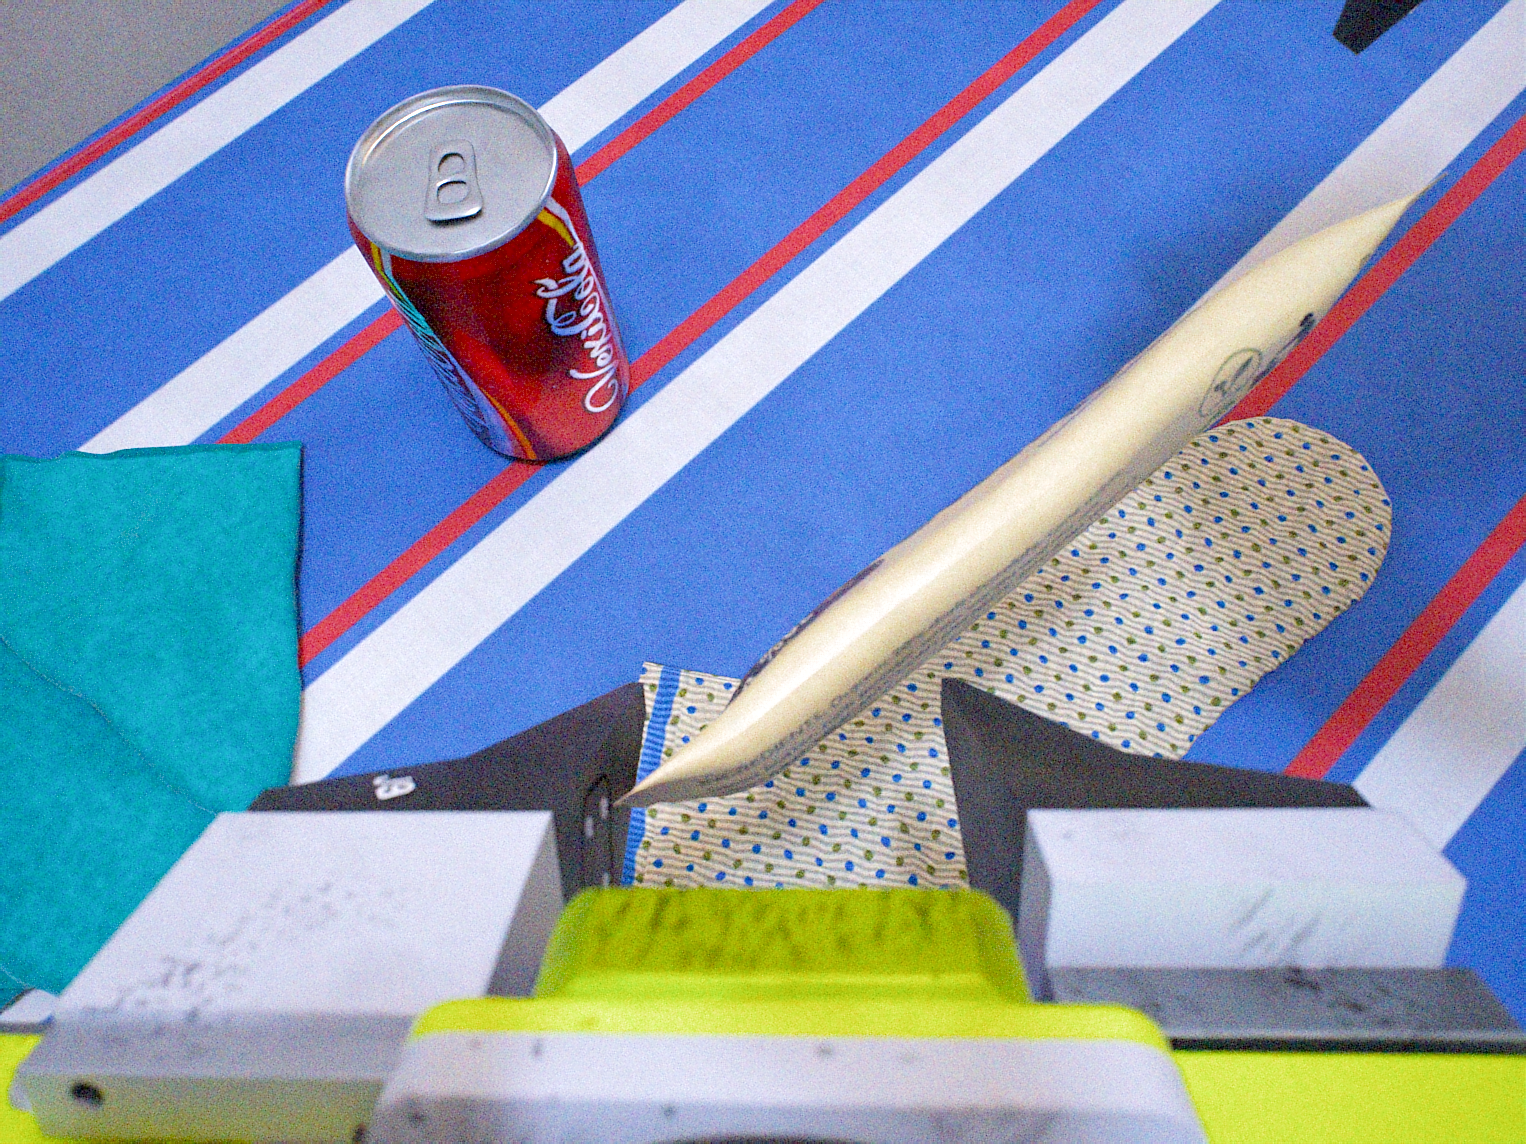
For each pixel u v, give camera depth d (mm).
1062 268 393
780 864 316
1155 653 328
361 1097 79
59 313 419
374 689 350
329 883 98
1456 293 377
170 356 407
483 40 459
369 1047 81
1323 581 336
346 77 457
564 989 69
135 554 357
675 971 69
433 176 281
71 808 321
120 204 438
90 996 85
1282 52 425
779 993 68
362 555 369
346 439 387
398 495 377
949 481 363
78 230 435
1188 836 98
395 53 460
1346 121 409
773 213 412
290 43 467
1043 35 437
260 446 387
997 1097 61
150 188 441
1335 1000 91
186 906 96
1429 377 365
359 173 286
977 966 68
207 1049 82
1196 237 394
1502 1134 79
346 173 281
